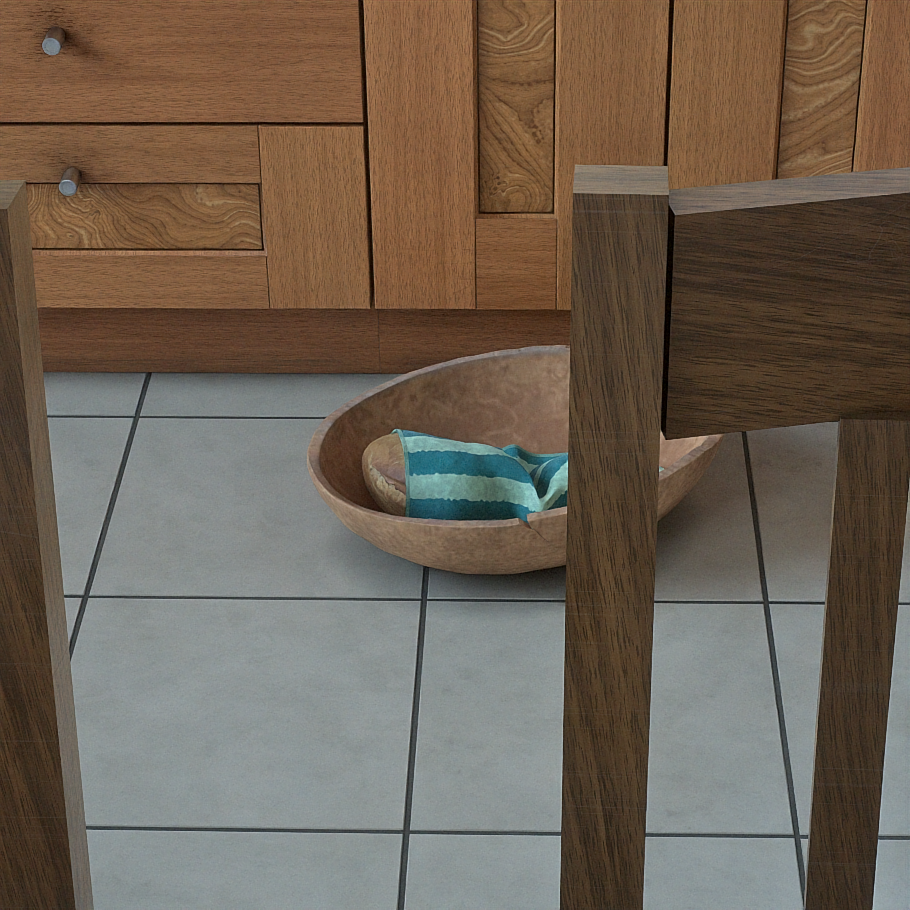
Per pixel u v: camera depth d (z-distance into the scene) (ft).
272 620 7.263
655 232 2.677
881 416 2.864
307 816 6.488
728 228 2.690
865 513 2.913
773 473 7.932
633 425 2.780
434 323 8.400
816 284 2.755
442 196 7.874
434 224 7.933
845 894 3.147
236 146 7.796
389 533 7.135
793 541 7.589
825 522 7.679
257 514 7.765
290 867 6.314
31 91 7.708
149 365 8.537
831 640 2.997
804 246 2.723
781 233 2.707
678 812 6.482
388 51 7.588
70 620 7.276
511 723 6.821
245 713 6.876
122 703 6.923
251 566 7.511
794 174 7.812
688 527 7.667
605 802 3.006
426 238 7.964
